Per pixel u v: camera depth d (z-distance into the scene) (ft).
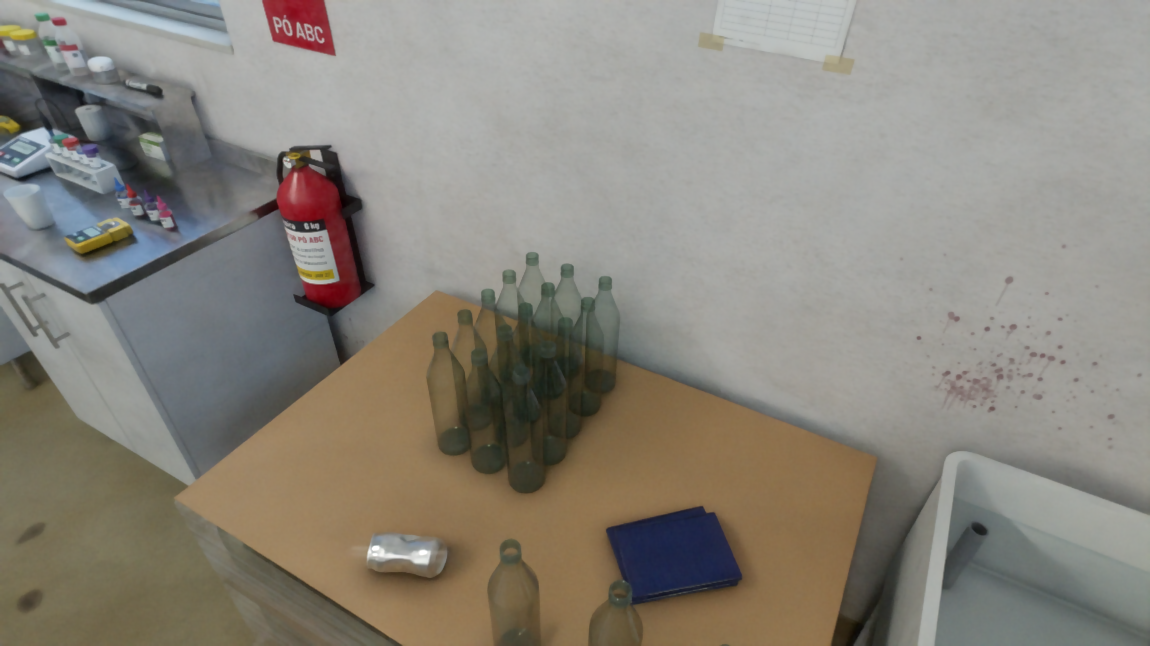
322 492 4.149
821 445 4.512
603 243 4.818
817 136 3.645
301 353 6.963
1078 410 3.771
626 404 4.784
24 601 6.115
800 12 3.348
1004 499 3.900
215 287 5.798
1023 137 3.181
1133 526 3.600
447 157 5.126
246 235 5.903
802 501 4.152
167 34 6.001
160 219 5.526
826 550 3.886
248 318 6.216
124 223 5.455
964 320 3.805
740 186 4.034
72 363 6.167
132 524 6.741
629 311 5.060
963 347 3.897
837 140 3.605
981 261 3.582
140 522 6.759
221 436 6.395
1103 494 3.976
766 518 4.049
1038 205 3.306
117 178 6.076
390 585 3.673
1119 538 3.679
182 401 5.885
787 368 4.611
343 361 7.776
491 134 4.782
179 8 6.203
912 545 4.035
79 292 4.913
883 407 4.397
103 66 6.277
